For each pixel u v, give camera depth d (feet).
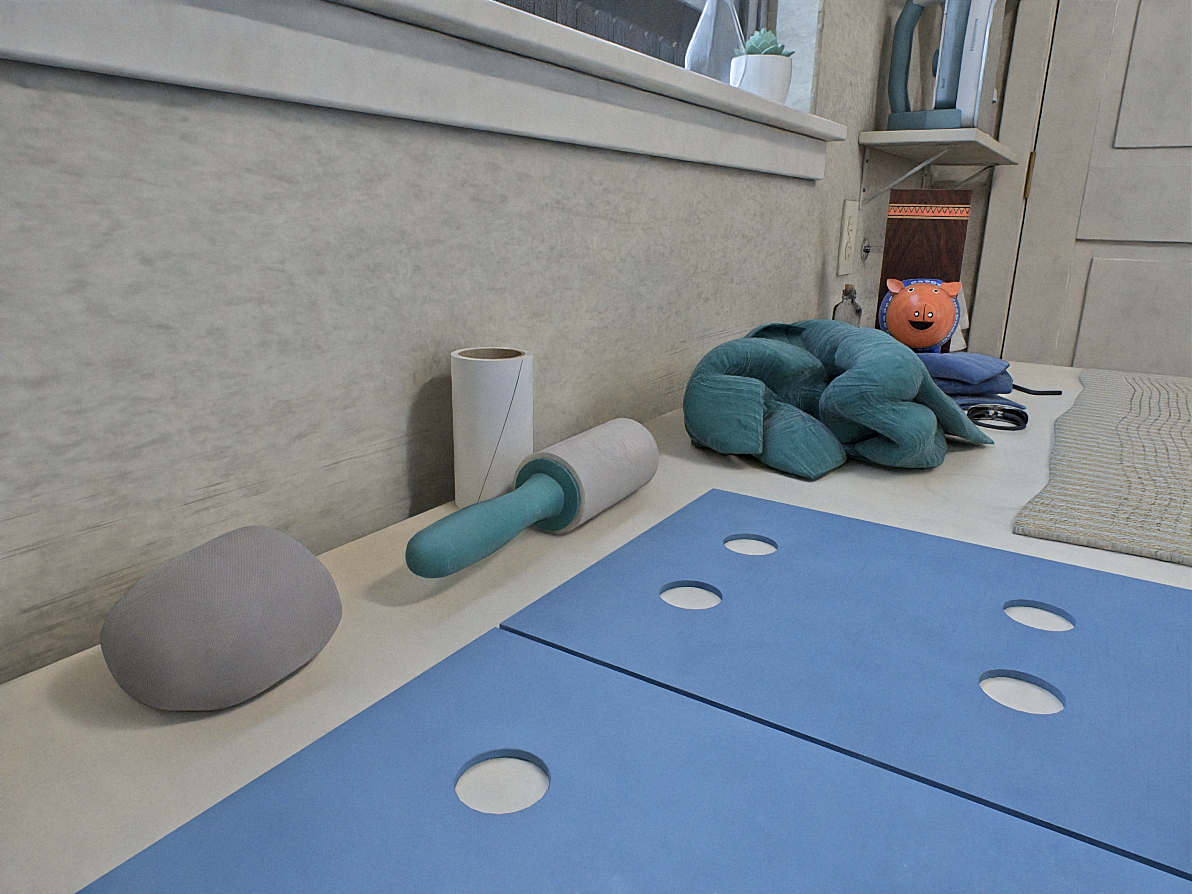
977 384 2.735
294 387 1.453
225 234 1.293
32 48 0.997
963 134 3.819
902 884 0.752
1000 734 0.976
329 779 0.873
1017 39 5.241
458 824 0.813
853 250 4.276
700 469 2.016
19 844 0.793
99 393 1.170
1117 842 0.809
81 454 1.163
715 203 2.798
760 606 1.284
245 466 1.394
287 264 1.398
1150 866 0.790
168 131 1.191
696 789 0.871
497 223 1.847
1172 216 5.047
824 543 1.539
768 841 0.800
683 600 1.327
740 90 2.557
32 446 1.107
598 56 1.878
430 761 0.906
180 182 1.218
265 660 0.998
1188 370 5.191
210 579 0.985
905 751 0.941
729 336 3.097
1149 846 0.805
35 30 0.997
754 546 1.551
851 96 3.869
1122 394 2.949
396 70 1.480
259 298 1.364
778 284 3.454
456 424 1.672
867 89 4.067
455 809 0.834
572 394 2.232
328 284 1.478
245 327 1.350
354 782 0.870
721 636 1.190
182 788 0.874
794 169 3.280
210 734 0.964
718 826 0.819
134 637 0.936
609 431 1.723
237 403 1.361
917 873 0.765
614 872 0.758
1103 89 5.124
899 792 0.873
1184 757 0.941
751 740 0.954
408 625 1.227
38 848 0.788
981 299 5.695
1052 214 5.390
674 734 0.962
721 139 2.667
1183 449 2.250
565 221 2.069
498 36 1.596
